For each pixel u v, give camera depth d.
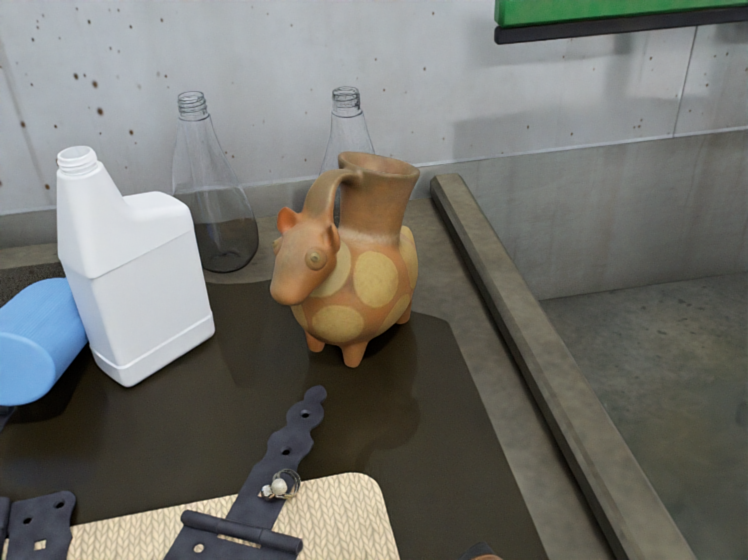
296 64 0.803
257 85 0.808
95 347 0.613
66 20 0.737
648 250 1.038
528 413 0.576
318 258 0.530
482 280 0.689
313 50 0.797
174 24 0.757
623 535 0.452
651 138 0.936
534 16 0.725
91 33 0.748
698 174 0.978
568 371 0.571
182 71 0.786
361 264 0.576
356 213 0.596
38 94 0.773
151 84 0.788
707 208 1.014
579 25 0.744
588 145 0.926
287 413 0.577
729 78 0.906
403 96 0.845
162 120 0.812
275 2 0.762
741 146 0.964
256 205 0.890
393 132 0.869
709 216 1.022
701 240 1.045
